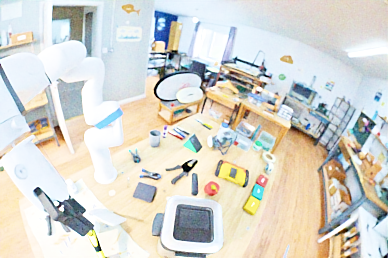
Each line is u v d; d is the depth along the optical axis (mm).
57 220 125
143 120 2796
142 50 2913
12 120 124
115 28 2234
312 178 1942
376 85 1207
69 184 601
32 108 1339
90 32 3160
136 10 2309
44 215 452
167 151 990
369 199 557
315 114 2743
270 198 1622
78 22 3686
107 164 659
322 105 2772
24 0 941
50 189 142
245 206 662
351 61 1635
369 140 1217
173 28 5154
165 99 2725
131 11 2252
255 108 2088
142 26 2599
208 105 3826
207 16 4033
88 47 3342
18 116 131
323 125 2922
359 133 1586
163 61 5616
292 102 3568
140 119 2809
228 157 1017
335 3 575
